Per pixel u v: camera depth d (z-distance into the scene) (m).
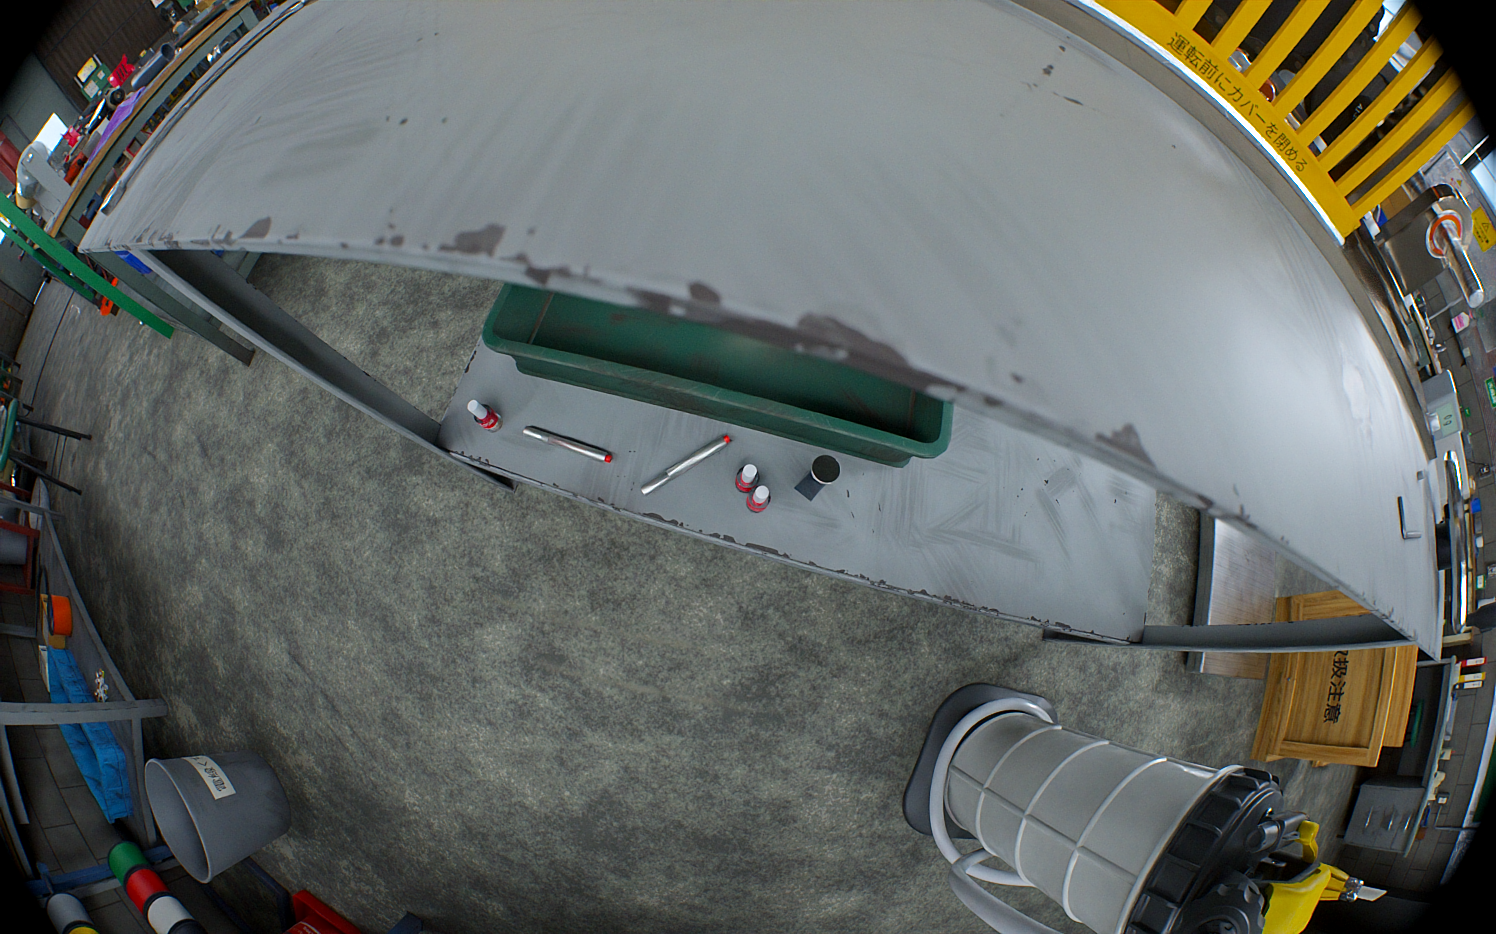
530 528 0.835
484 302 0.943
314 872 0.574
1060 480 0.639
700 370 0.632
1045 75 0.079
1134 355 0.057
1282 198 0.092
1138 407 0.054
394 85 0.066
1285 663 0.743
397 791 0.679
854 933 0.660
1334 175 0.062
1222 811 0.214
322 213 0.056
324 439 0.847
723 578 0.834
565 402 0.625
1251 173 0.094
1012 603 0.590
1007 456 0.642
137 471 0.762
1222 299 0.064
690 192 0.058
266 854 0.553
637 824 0.713
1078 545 0.616
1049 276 0.059
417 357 0.905
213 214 0.058
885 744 0.772
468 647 0.773
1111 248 0.062
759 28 0.072
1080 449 0.056
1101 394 0.054
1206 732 0.771
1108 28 0.086
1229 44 0.054
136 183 0.068
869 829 0.727
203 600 0.714
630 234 0.055
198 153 0.067
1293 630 0.291
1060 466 0.644
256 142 0.064
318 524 0.801
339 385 0.394
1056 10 0.091
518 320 0.585
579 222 0.056
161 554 0.718
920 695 0.797
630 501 0.598
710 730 0.767
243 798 0.485
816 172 0.060
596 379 0.592
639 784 0.734
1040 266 0.059
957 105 0.069
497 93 0.064
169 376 0.853
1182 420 0.055
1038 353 0.055
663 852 0.700
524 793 0.711
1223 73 0.066
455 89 0.065
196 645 0.678
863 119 0.064
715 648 0.804
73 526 0.640
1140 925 0.198
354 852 0.617
